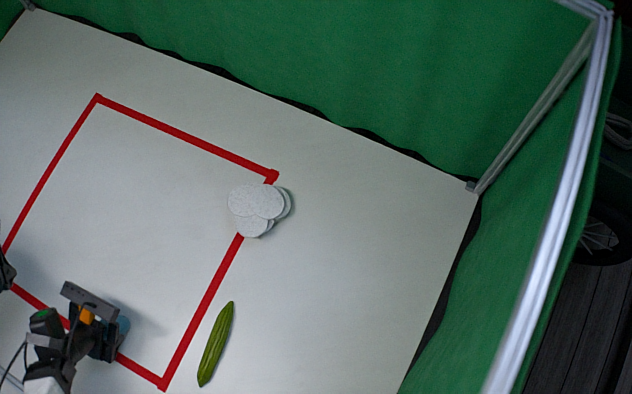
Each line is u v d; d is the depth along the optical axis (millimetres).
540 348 1815
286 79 1225
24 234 1190
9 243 1181
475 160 1159
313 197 1224
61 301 1139
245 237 1192
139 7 1196
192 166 1247
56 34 1384
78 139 1272
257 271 1167
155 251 1180
